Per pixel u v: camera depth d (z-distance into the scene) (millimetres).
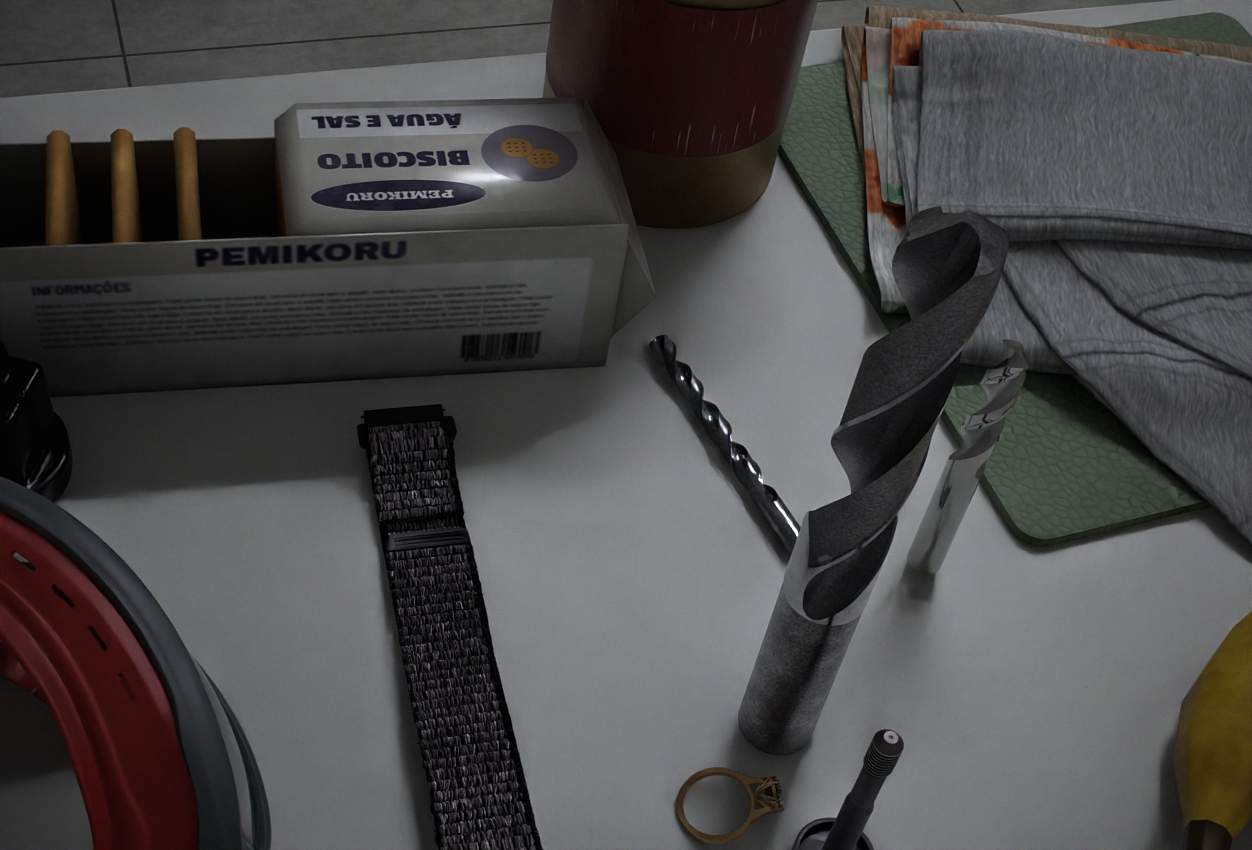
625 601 472
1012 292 552
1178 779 442
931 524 476
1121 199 569
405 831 420
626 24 513
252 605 455
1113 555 506
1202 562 509
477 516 484
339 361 502
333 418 500
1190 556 510
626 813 431
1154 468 525
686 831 430
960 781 450
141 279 463
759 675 430
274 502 478
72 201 486
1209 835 424
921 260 329
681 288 553
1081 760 459
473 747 425
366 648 452
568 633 463
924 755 454
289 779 425
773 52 526
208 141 510
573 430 509
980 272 319
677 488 500
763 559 488
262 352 493
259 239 461
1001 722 463
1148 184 575
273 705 437
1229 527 519
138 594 370
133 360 486
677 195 558
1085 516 509
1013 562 499
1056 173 574
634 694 454
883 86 616
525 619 464
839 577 399
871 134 600
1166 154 585
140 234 503
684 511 495
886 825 439
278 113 581
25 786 414
